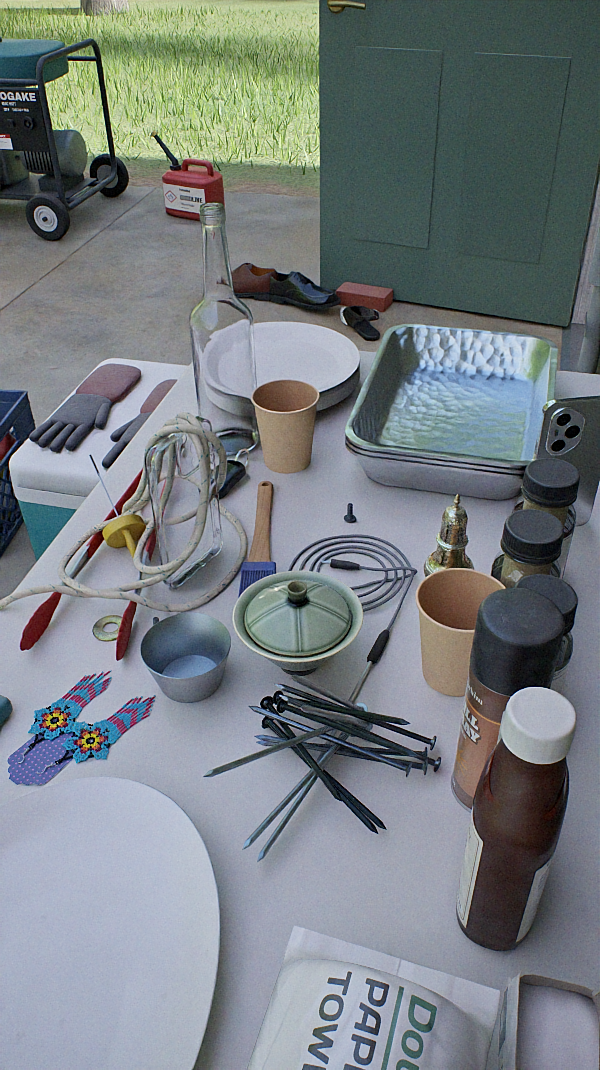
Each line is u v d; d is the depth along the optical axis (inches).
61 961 22.53
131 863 24.46
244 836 25.55
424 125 109.86
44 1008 21.62
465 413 43.24
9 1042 21.02
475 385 45.47
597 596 33.34
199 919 22.71
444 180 112.92
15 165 158.66
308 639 28.28
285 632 28.40
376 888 24.16
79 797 25.70
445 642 27.77
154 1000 21.53
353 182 118.23
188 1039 20.32
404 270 122.63
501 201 111.19
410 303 125.94
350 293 124.14
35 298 130.83
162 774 27.35
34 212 147.88
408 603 33.30
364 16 105.65
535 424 40.39
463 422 42.56
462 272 119.10
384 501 38.58
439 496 38.77
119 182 166.95
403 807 26.19
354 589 34.01
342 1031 16.60
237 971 22.46
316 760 27.49
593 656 30.88
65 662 31.29
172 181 154.42
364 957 20.42
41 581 34.86
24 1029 21.24
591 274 70.56
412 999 17.08
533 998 20.56
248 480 40.14
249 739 28.35
